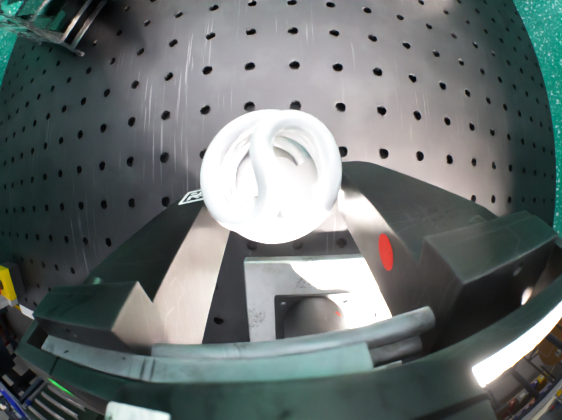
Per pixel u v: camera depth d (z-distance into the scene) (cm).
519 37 20.9
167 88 23.4
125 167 24.6
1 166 23.5
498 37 21.4
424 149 24.8
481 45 22.0
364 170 9.0
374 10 21.9
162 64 22.8
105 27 21.2
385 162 25.0
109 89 23.3
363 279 25.1
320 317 20.8
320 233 26.1
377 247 6.5
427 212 5.6
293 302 24.9
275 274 24.8
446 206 5.6
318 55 23.1
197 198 9.3
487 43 21.9
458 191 25.5
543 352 103.7
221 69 23.2
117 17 21.0
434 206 5.8
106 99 23.2
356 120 24.3
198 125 24.2
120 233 25.8
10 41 16.3
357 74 23.5
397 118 24.2
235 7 21.8
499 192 25.6
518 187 25.5
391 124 24.3
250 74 23.4
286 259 25.2
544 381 126.3
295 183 11.2
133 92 23.2
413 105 24.0
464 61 22.7
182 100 23.7
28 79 21.2
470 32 21.7
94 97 23.0
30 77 21.2
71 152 24.0
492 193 25.6
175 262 5.7
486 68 22.7
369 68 23.3
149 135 24.2
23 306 28.5
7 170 23.7
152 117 23.8
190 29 22.2
